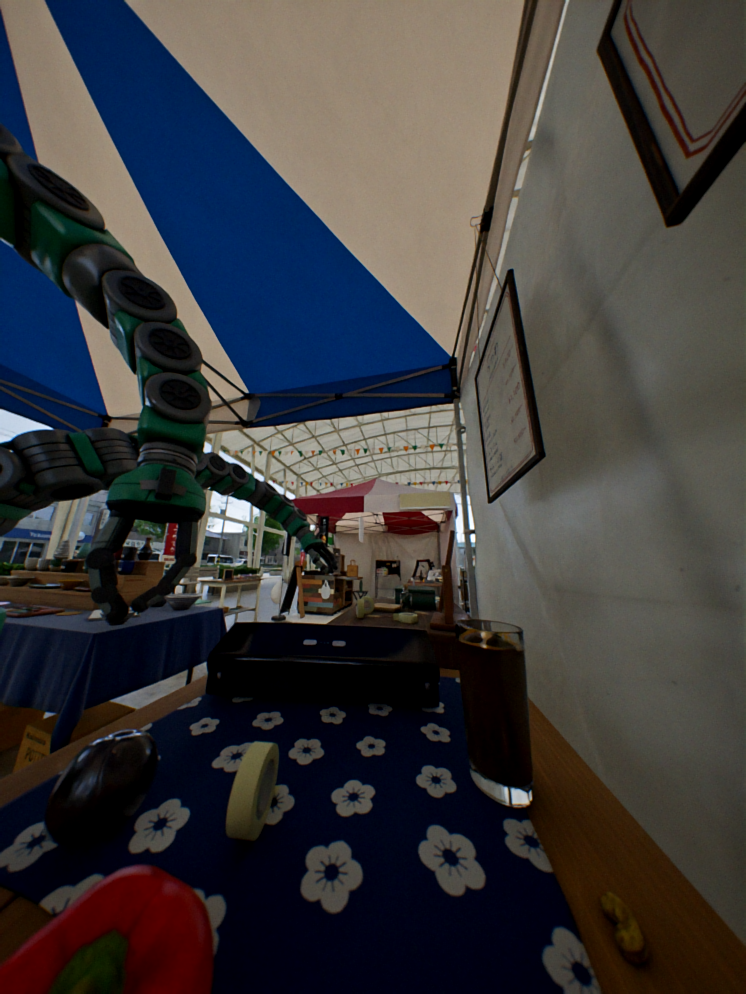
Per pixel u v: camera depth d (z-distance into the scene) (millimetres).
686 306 296
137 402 2130
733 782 262
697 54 198
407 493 4338
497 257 813
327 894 166
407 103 757
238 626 466
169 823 208
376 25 663
